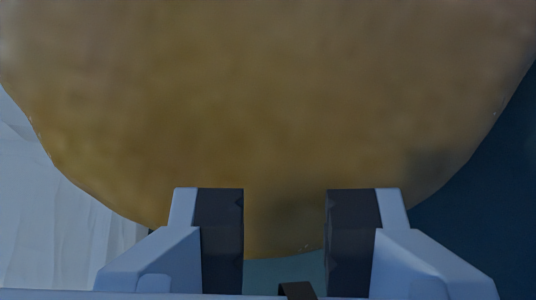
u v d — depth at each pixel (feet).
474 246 1.172
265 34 0.906
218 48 0.919
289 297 0.383
